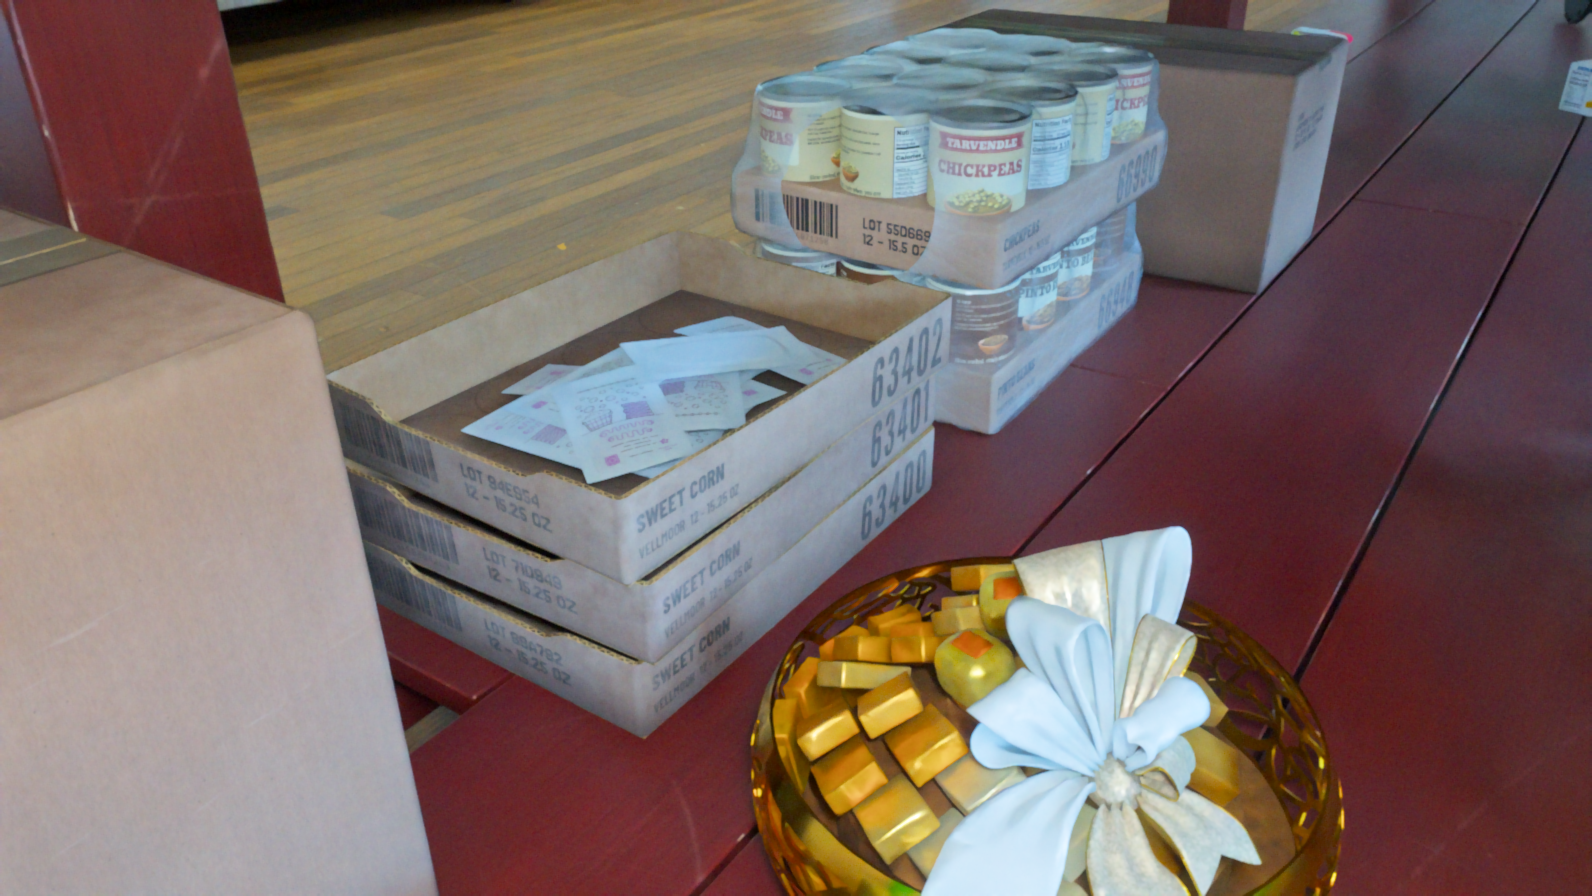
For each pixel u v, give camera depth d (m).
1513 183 1.458
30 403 0.327
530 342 0.814
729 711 0.660
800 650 0.595
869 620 0.621
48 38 0.488
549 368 0.800
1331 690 0.666
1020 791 0.443
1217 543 0.794
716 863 0.569
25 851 0.348
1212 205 1.150
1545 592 0.741
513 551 0.637
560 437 0.688
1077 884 0.472
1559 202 1.392
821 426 0.691
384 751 0.457
